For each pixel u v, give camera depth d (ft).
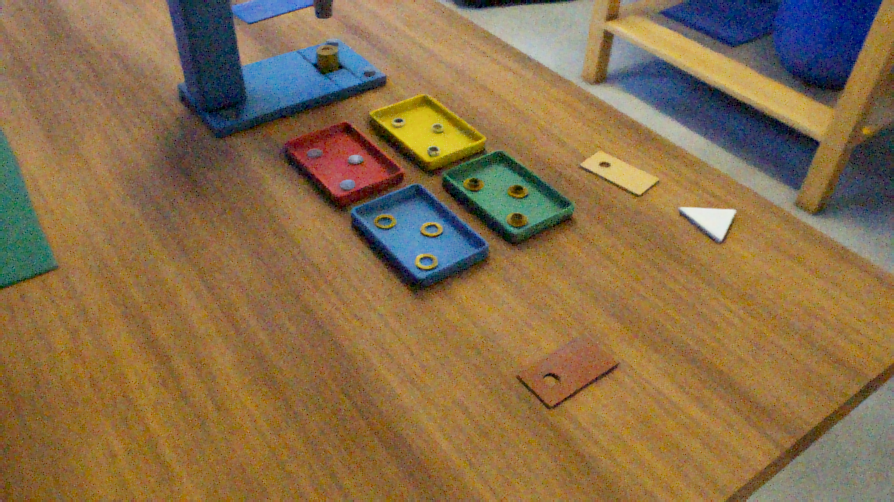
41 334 1.831
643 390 1.752
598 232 2.179
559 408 1.707
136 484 1.536
